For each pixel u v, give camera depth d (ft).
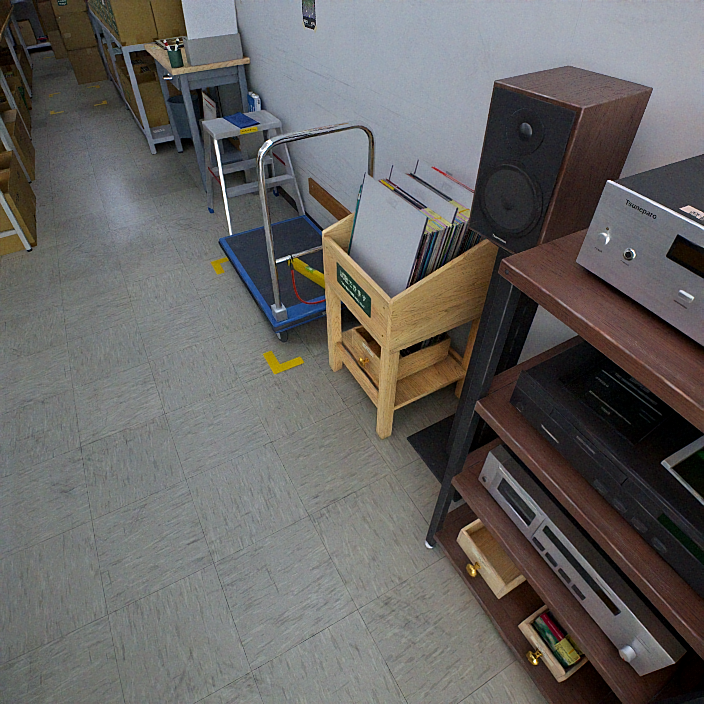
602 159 2.435
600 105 2.113
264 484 4.708
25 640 3.622
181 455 4.961
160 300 6.927
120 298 6.978
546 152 2.285
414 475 4.768
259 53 7.760
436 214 3.807
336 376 5.779
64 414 5.367
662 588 1.834
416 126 4.689
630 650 2.251
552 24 2.957
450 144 4.330
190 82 8.139
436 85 4.197
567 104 2.096
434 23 3.916
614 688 2.299
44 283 7.301
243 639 3.674
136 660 3.547
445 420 5.168
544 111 2.195
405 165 5.120
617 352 1.617
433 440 4.978
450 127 4.242
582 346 2.471
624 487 1.967
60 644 3.612
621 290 1.763
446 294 3.967
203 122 7.415
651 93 2.348
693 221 1.437
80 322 6.582
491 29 3.413
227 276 7.351
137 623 3.749
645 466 1.931
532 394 2.324
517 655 3.256
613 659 2.368
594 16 2.689
